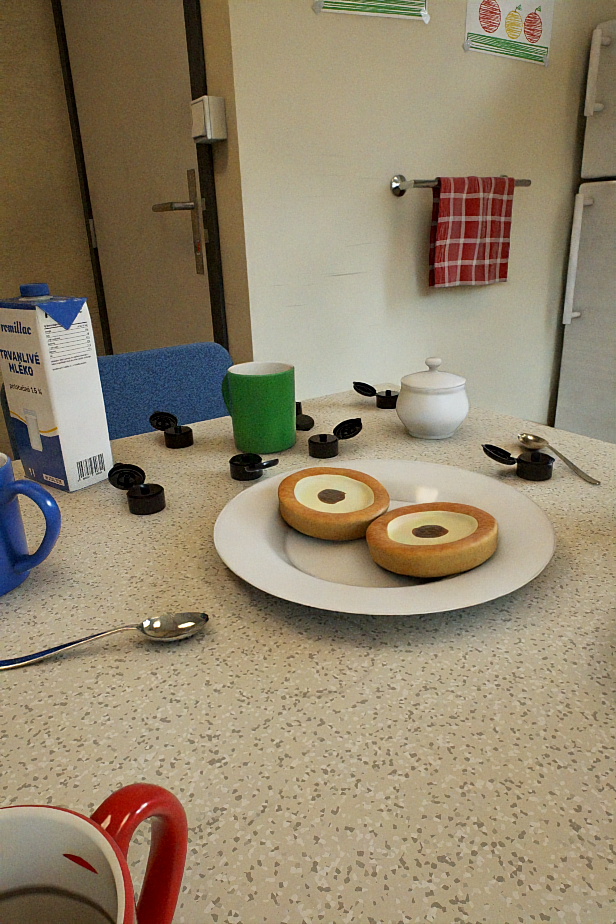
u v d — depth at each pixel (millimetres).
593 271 1741
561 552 498
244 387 708
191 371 1164
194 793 299
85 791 303
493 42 1476
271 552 477
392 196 1442
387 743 323
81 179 2063
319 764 312
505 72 1522
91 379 644
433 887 253
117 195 1844
